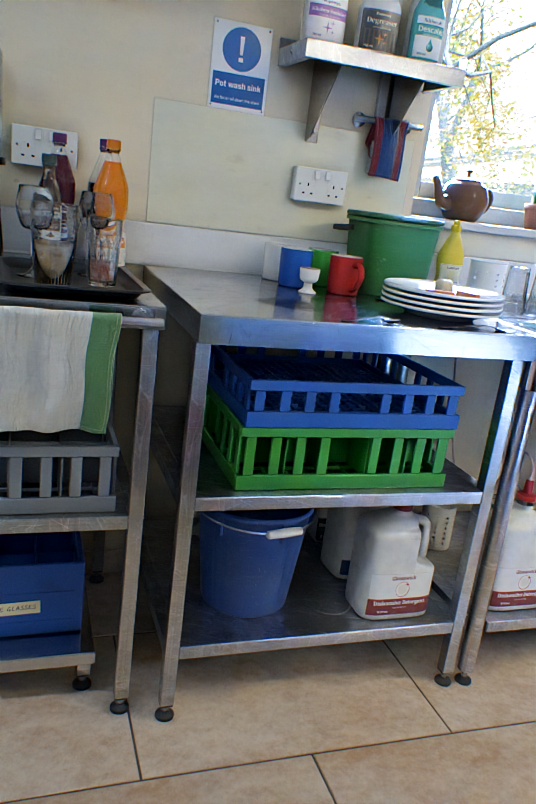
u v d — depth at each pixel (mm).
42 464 1375
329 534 1909
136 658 1758
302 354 1980
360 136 1948
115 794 1374
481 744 1627
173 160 1816
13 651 1544
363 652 1897
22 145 1671
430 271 2136
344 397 1693
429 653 1930
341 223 2007
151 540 1957
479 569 1752
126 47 1709
